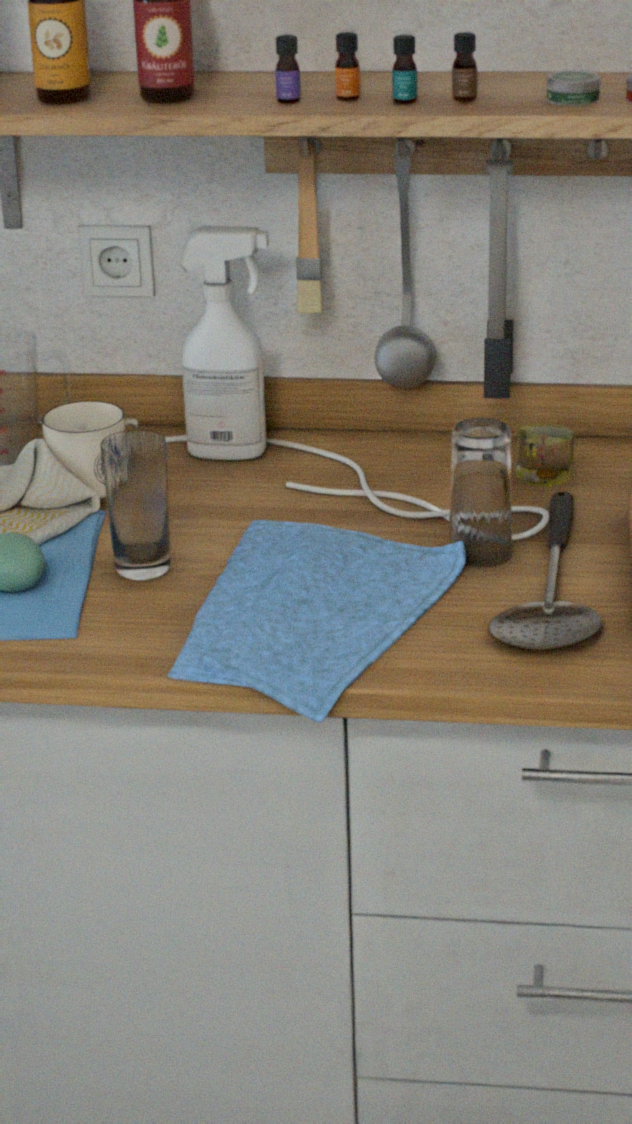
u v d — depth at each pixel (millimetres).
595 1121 2001
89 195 2226
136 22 1980
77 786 1896
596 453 2215
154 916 1955
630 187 2140
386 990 1959
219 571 1979
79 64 2002
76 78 2005
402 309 2214
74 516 2075
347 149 2145
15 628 1875
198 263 2138
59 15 1971
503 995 1942
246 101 2007
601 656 1801
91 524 2078
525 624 1857
